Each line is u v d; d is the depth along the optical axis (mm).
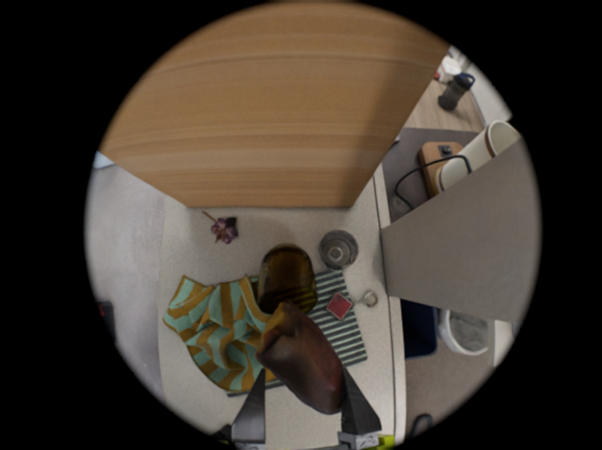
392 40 89
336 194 299
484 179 130
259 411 142
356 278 332
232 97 127
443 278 184
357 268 336
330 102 134
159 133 156
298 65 106
